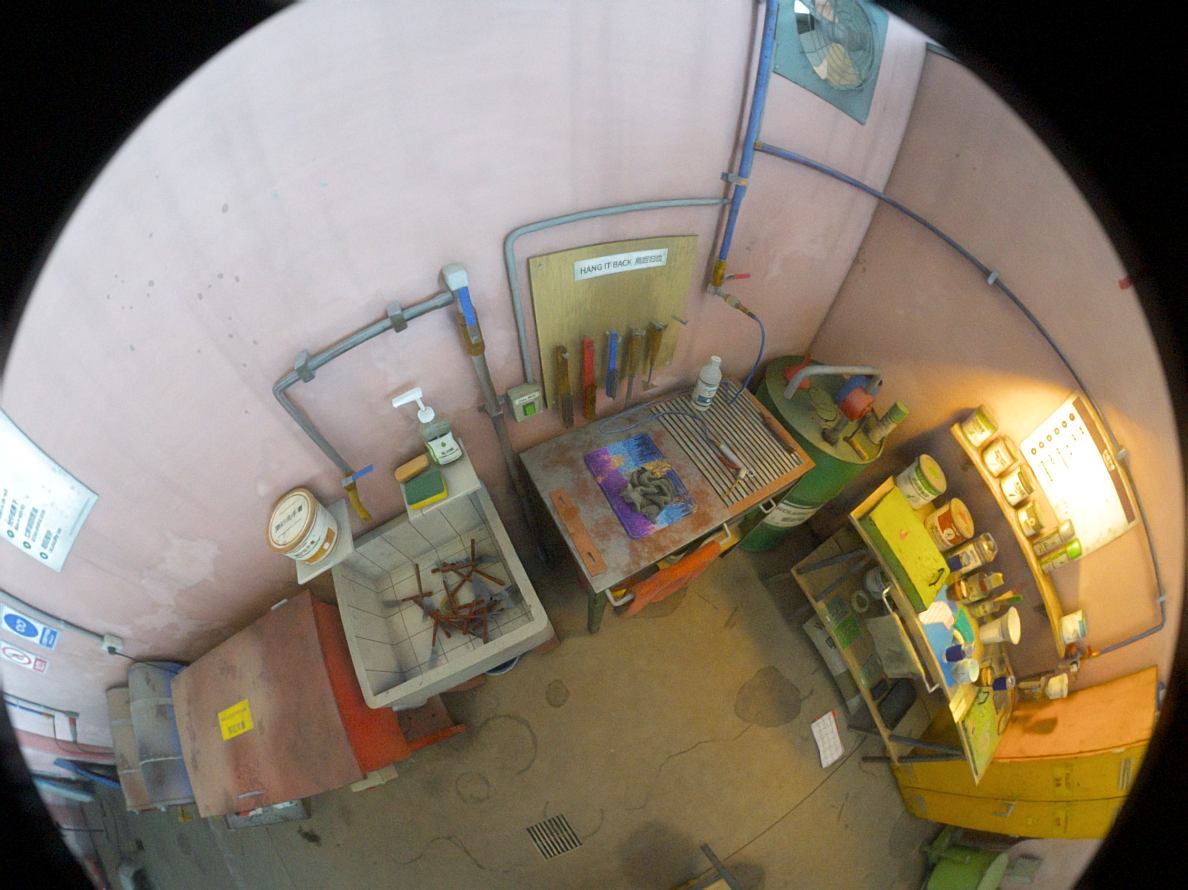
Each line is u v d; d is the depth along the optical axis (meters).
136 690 0.476
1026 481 0.489
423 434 0.681
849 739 1.317
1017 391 0.464
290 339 0.399
